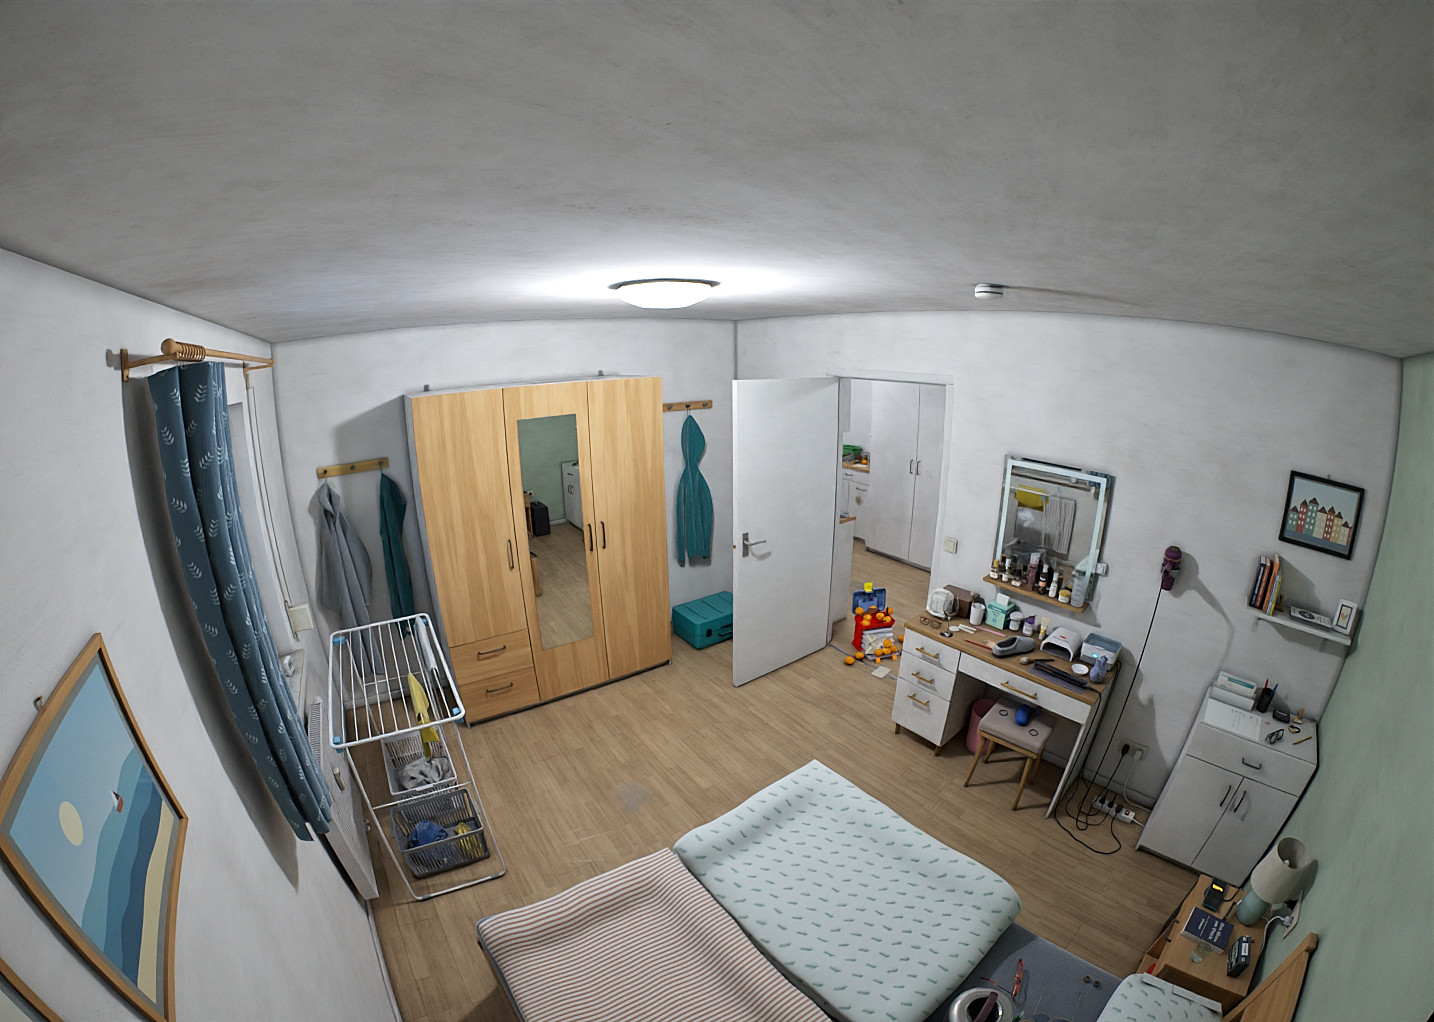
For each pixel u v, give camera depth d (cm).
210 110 26.0
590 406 309.4
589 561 328.4
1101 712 220.2
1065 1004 84.8
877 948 115.3
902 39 32.4
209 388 84.8
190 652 87.9
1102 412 212.5
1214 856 133.1
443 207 75.6
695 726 313.3
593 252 129.1
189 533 83.2
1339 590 116.1
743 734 304.8
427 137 47.9
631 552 344.6
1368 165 16.7
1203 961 71.2
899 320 302.3
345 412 277.5
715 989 106.5
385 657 315.7
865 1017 93.7
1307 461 128.8
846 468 622.9
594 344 363.8
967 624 269.4
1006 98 39.0
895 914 126.4
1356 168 18.8
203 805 68.0
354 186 57.2
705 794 256.5
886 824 157.5
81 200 25.7
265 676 99.2
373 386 284.8
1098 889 158.3
